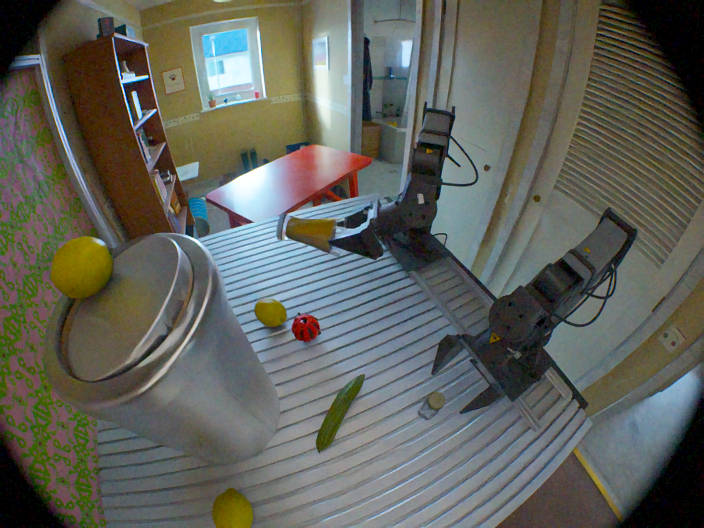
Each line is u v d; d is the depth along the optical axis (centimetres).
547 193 92.7
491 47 87.5
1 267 25.9
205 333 23.4
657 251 52.1
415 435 47.3
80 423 36.7
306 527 33.9
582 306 88.5
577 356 93.3
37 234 39.6
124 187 111.6
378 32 286.4
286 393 54.7
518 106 88.6
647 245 56.6
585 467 85.5
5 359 21.9
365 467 43.0
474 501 35.5
